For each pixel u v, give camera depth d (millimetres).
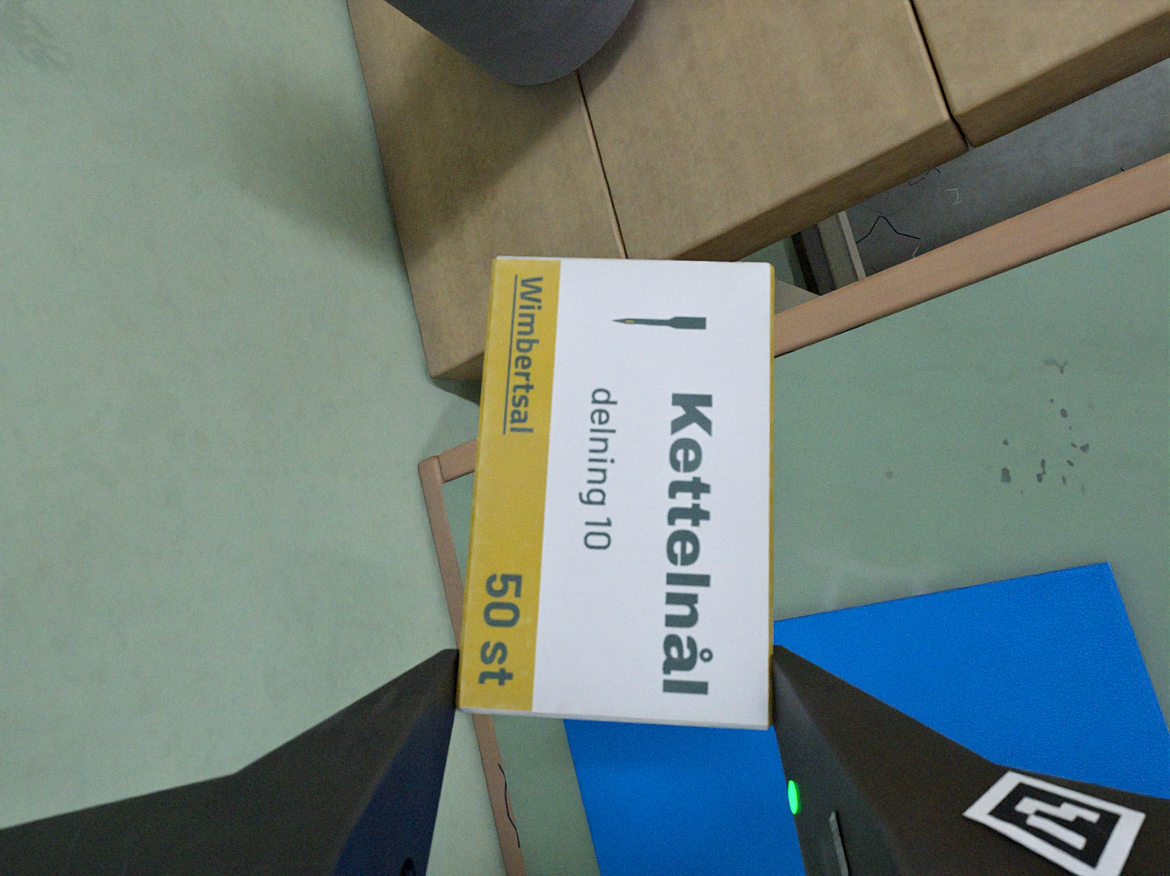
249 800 78
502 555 125
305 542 293
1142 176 186
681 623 121
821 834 91
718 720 118
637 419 128
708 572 123
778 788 240
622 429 128
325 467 310
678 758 261
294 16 368
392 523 329
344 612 298
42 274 246
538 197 321
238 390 289
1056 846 69
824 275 942
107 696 227
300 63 362
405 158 368
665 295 133
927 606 213
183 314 280
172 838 72
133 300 267
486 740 319
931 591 216
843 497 230
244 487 280
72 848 71
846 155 247
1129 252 188
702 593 122
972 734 207
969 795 77
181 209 292
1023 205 848
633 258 295
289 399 306
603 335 132
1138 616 189
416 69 362
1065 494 197
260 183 324
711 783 254
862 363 226
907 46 235
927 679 214
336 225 351
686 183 280
